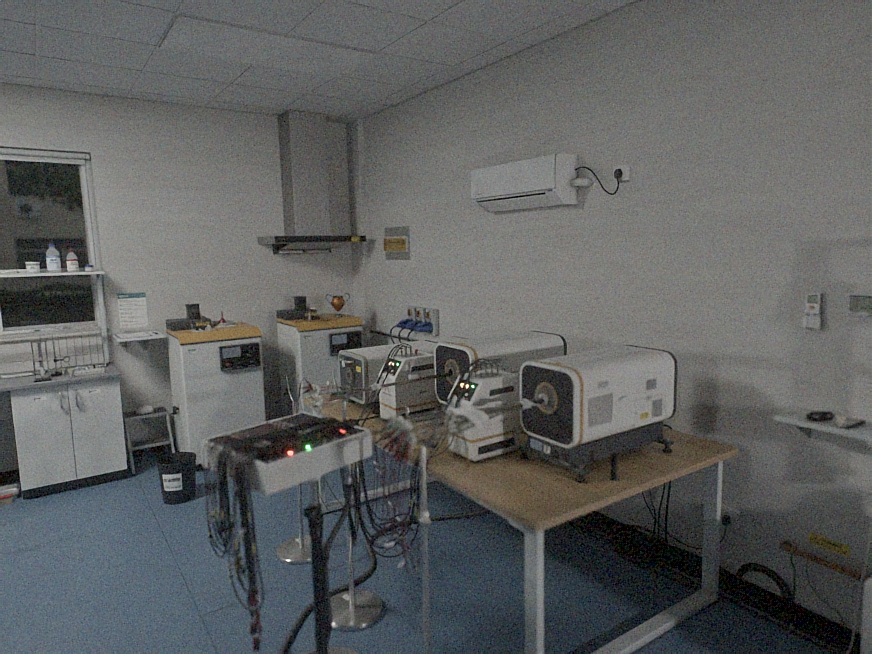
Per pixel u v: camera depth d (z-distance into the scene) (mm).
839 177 2420
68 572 3284
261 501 4125
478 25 3380
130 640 2695
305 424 2448
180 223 5128
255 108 5224
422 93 4803
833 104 2416
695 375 3028
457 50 3796
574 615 2789
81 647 2661
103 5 3035
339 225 5964
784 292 2634
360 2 3034
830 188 2450
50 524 3872
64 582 3186
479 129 4271
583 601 2896
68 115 4609
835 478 2538
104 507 4103
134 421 5080
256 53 3736
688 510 3139
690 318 3021
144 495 4284
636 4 3118
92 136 4709
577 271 3620
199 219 5211
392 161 5326
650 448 2772
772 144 2620
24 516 4003
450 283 4752
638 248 3240
